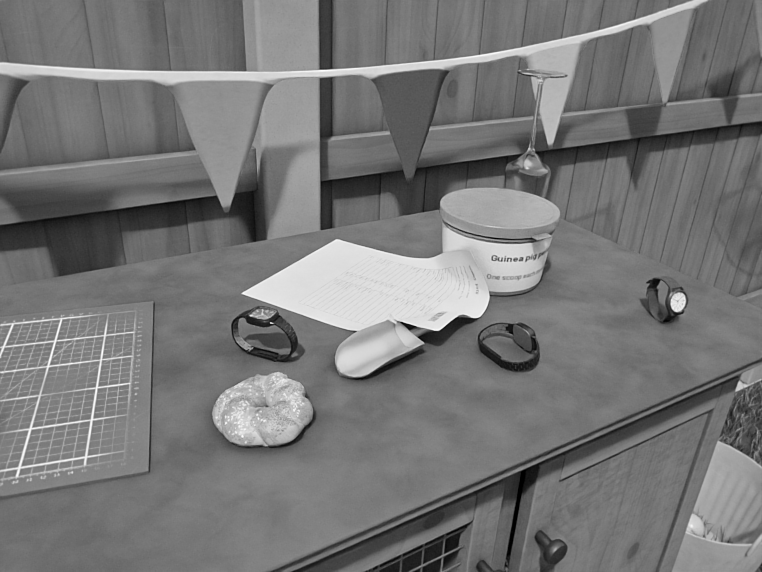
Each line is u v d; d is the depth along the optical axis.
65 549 0.448
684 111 1.481
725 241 1.858
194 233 1.016
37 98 0.831
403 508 0.493
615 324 0.764
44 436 0.548
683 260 1.782
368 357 0.674
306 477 0.519
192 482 0.510
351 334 0.723
